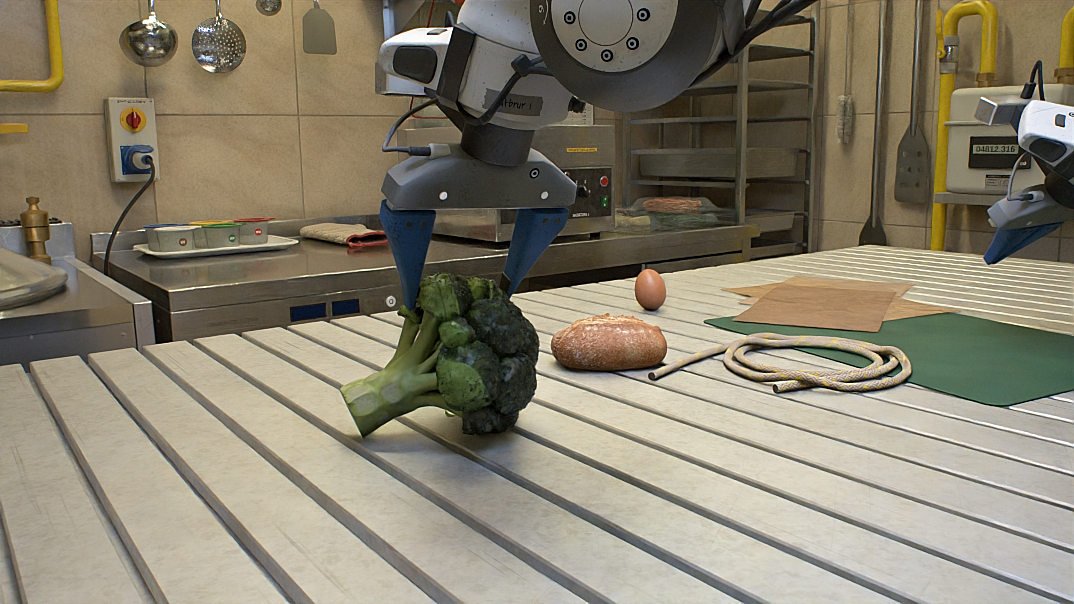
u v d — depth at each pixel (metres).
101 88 2.072
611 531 0.500
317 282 1.653
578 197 2.215
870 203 2.836
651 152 3.010
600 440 0.643
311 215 2.457
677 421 0.697
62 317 1.294
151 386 0.806
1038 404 0.711
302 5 2.356
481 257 1.885
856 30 2.797
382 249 2.057
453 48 0.528
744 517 0.504
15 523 0.504
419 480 0.569
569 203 0.642
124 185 2.136
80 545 0.475
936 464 0.581
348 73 2.468
